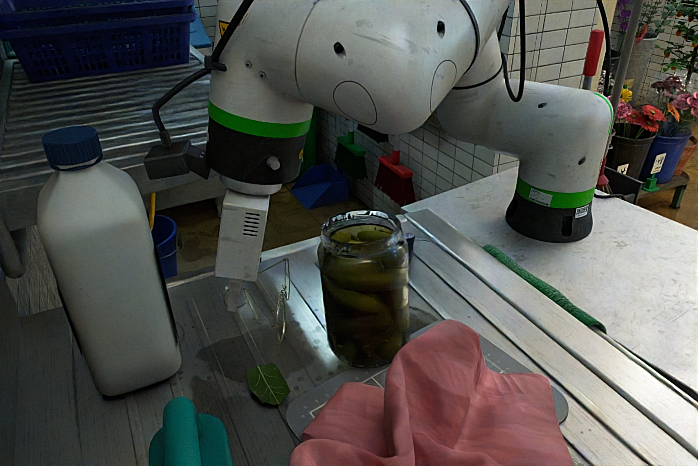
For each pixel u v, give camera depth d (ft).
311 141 9.283
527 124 2.957
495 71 3.021
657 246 3.091
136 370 1.771
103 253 1.536
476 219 3.403
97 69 3.494
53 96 3.116
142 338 1.725
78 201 1.497
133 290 1.633
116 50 3.475
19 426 1.704
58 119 2.774
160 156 1.778
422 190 7.088
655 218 3.363
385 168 7.299
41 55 3.307
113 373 1.739
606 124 2.849
